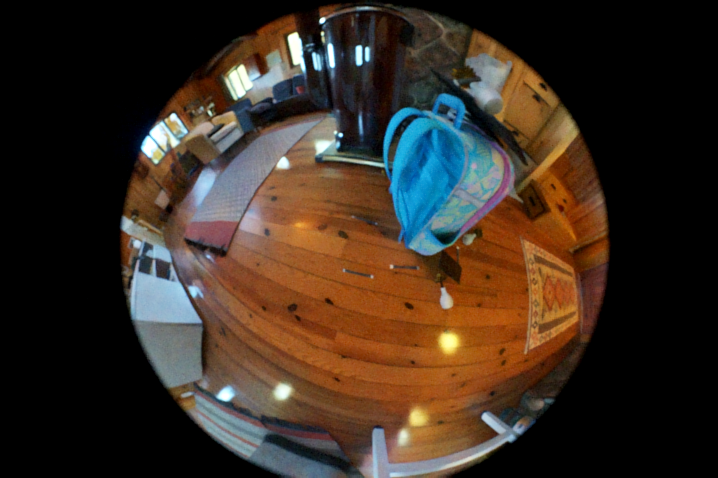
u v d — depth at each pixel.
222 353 0.275
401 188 0.453
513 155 0.449
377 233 0.503
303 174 0.667
